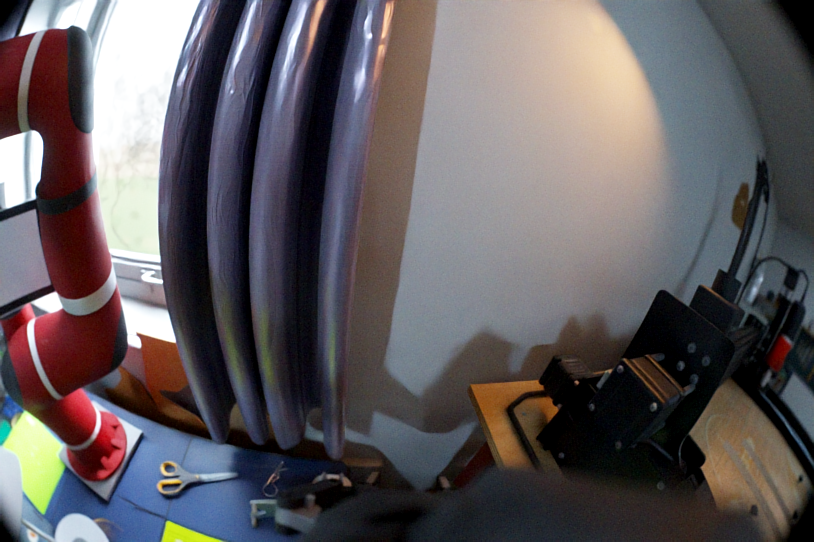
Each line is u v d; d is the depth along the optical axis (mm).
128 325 472
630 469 161
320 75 261
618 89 359
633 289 603
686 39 262
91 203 158
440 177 416
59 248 129
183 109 183
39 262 152
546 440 311
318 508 107
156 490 286
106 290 219
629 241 526
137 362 493
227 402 459
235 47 167
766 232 768
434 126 379
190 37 146
